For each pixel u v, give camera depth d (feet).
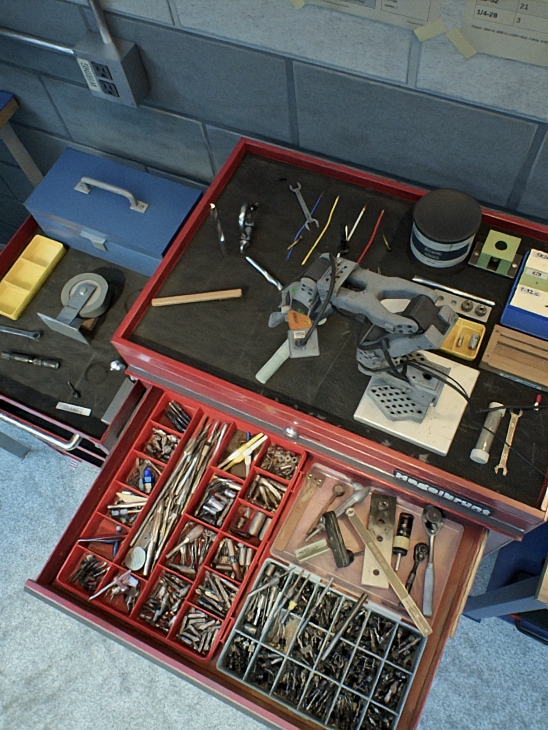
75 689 5.625
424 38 2.755
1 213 6.901
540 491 2.780
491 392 2.986
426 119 3.156
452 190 3.184
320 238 3.443
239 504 3.278
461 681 5.397
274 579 2.994
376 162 3.586
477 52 2.710
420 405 2.866
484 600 4.860
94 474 6.460
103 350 4.217
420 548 3.031
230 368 3.156
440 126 3.156
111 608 3.026
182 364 3.115
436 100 3.028
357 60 3.025
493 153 3.160
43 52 4.054
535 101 2.794
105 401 4.057
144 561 3.142
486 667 5.426
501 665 5.423
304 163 3.630
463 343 3.097
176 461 3.404
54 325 4.200
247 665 2.954
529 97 2.789
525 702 5.293
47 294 4.448
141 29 3.482
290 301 2.609
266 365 3.076
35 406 4.084
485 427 2.833
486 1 2.493
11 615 5.940
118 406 3.977
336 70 3.140
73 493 6.393
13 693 5.654
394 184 3.478
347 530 3.204
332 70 3.151
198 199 4.195
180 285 3.391
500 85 2.801
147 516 3.256
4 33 3.947
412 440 2.872
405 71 2.960
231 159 3.655
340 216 3.494
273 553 3.186
